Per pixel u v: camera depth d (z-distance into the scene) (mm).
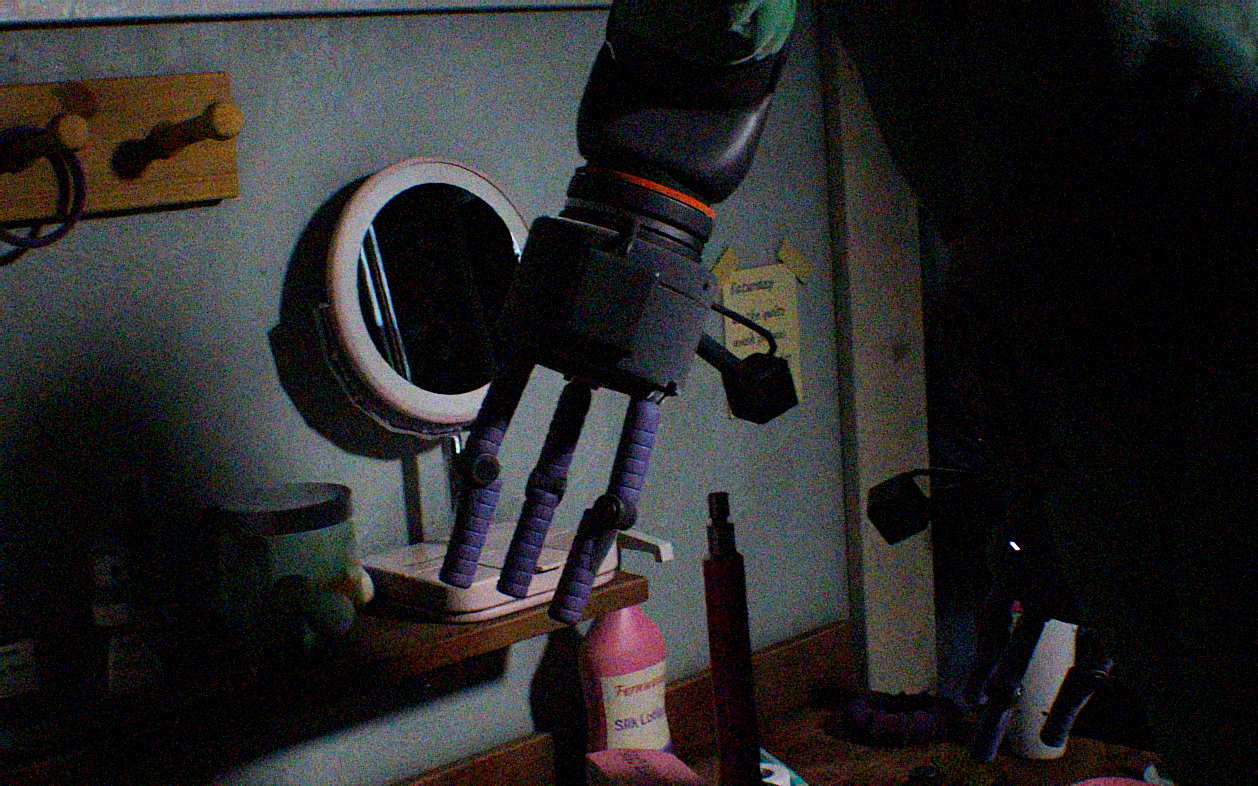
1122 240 363
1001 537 893
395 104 1247
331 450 1230
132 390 1123
